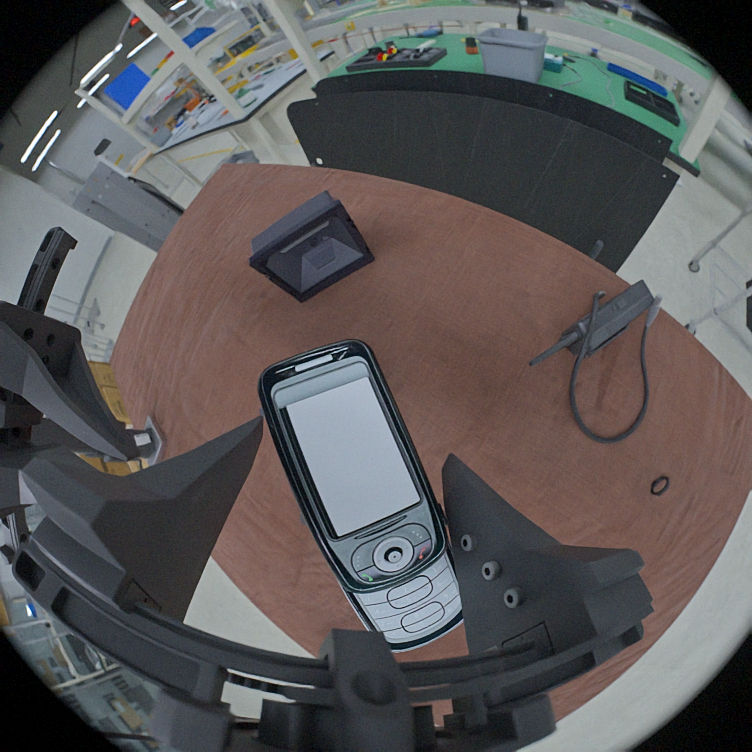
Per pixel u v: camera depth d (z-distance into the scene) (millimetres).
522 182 434
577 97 252
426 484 94
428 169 546
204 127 918
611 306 216
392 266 361
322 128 550
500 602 59
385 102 405
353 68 541
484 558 72
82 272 3079
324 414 96
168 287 548
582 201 376
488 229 328
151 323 548
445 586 92
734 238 591
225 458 73
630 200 294
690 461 189
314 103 468
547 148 328
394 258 362
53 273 60
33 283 52
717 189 623
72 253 2709
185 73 1706
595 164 289
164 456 451
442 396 312
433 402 314
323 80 485
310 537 329
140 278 2236
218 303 461
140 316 582
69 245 64
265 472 366
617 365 250
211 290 477
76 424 56
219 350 436
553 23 461
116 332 2248
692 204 740
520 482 268
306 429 93
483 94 369
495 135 368
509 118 316
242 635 1164
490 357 303
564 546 58
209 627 1252
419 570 87
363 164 631
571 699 145
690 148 180
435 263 343
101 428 65
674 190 795
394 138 498
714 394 185
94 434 60
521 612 50
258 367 400
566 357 274
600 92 293
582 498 239
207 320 463
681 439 201
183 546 52
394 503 90
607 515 223
